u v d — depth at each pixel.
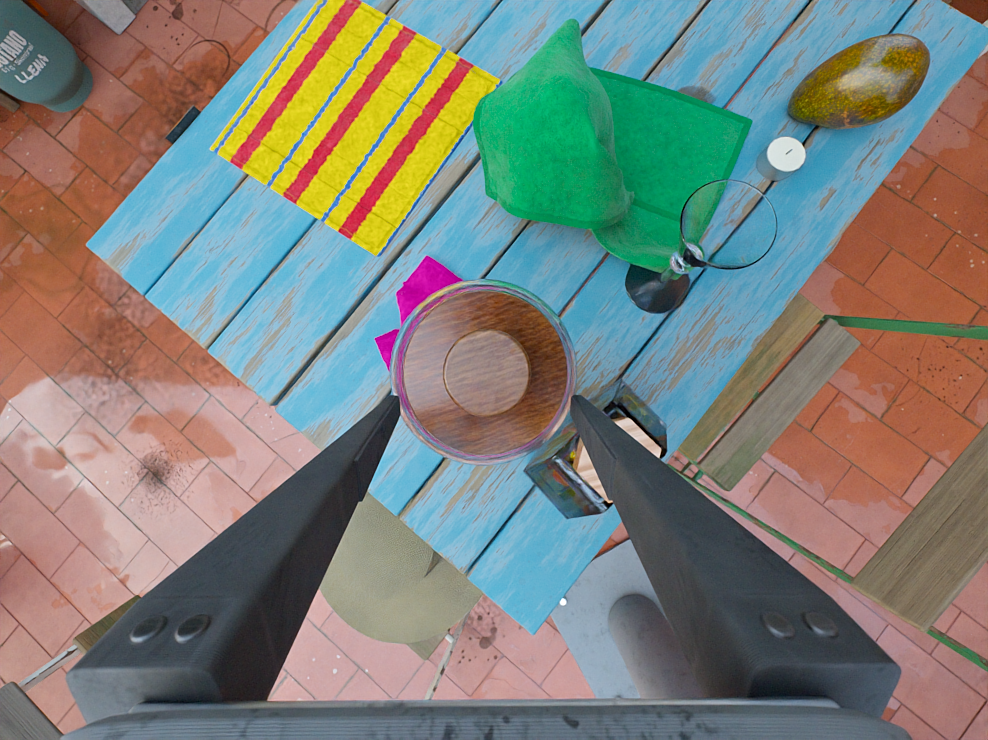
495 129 0.319
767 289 0.392
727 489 0.621
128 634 0.061
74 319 1.221
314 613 1.093
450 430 0.150
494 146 0.331
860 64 0.342
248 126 0.439
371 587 0.528
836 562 1.032
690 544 0.081
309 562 0.088
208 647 0.059
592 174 0.313
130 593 1.127
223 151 0.438
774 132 0.407
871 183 0.397
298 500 0.096
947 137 1.126
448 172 0.422
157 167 0.442
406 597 0.618
